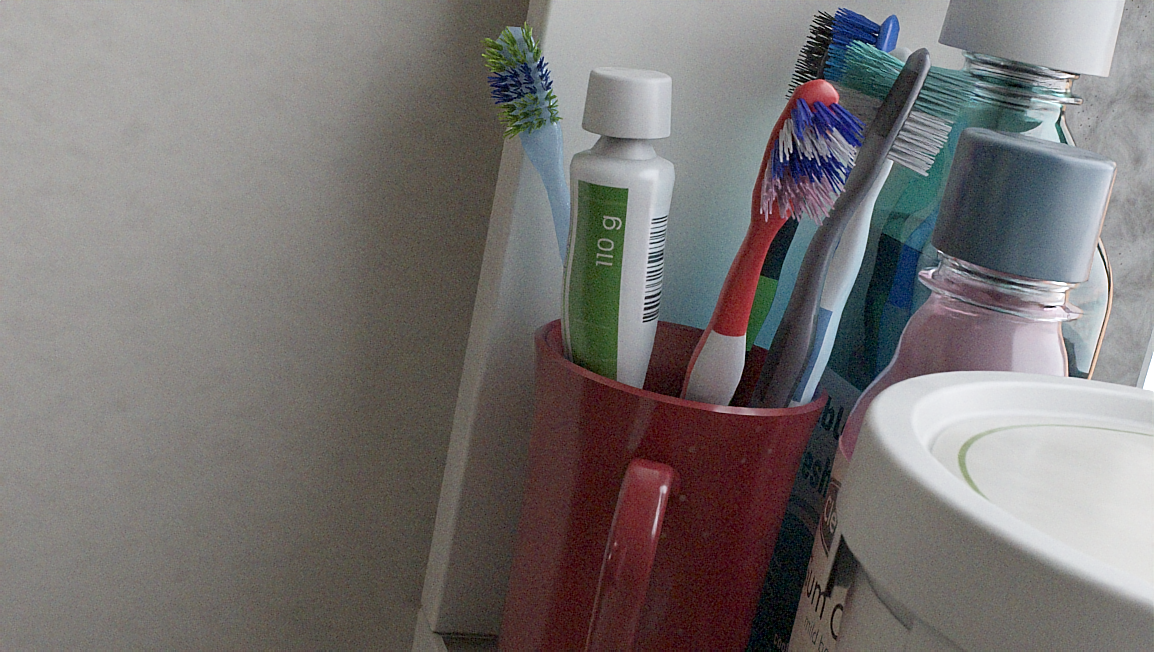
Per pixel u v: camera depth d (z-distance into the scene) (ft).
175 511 1.553
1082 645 0.614
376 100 1.485
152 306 1.488
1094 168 1.026
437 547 1.520
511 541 1.501
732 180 1.451
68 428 1.502
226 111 1.453
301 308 1.525
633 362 1.253
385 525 1.614
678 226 1.451
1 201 1.426
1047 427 0.877
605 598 1.160
